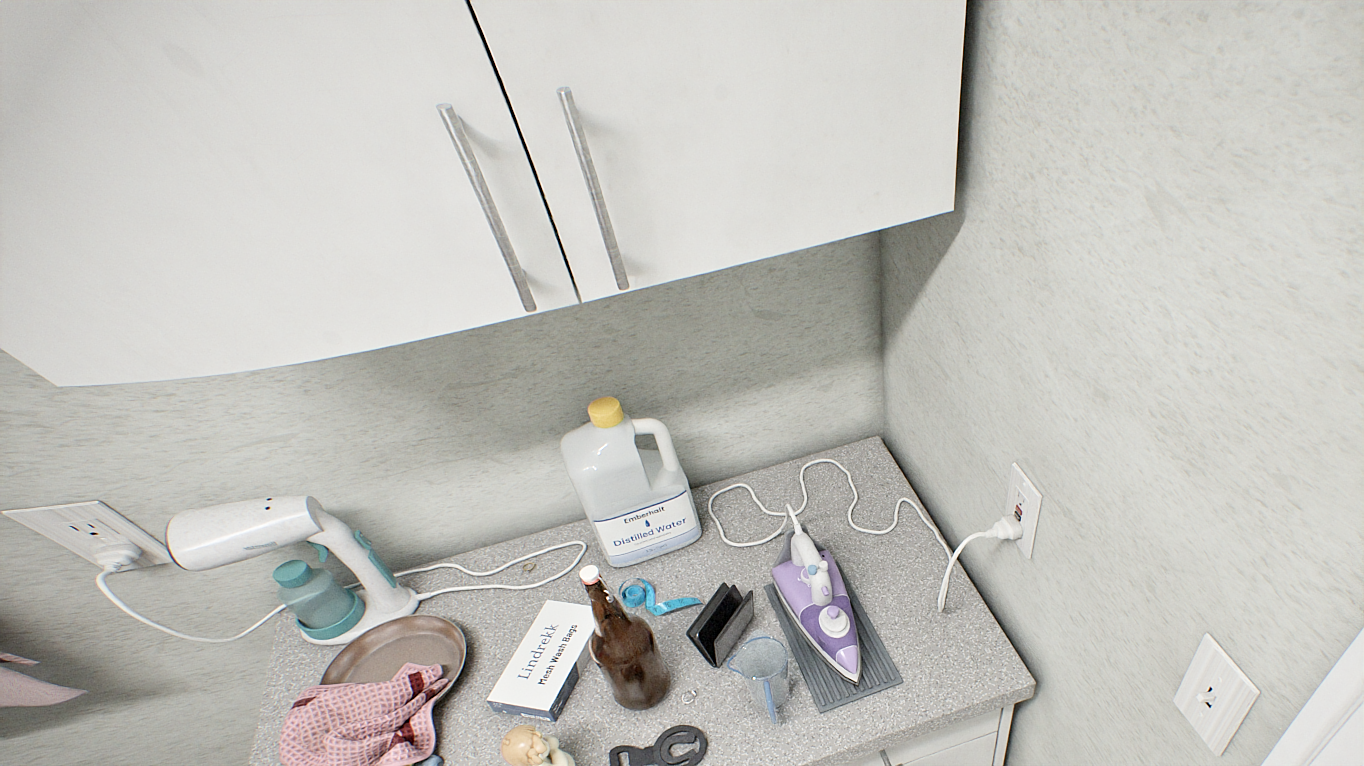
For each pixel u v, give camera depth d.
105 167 0.677
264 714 1.182
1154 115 0.605
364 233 0.730
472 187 0.729
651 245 0.813
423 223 0.737
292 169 0.691
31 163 0.674
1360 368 0.502
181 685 1.409
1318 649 0.602
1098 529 0.851
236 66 0.651
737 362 1.297
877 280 1.276
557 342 1.176
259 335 0.765
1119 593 0.850
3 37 0.639
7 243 0.701
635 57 0.702
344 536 1.159
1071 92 0.688
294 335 0.772
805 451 1.478
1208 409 0.634
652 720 1.117
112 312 0.735
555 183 0.747
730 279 1.193
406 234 0.740
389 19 0.649
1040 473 0.941
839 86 0.769
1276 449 0.580
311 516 1.114
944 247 1.012
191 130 0.669
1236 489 0.631
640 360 1.238
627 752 1.083
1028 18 0.722
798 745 1.071
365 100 0.673
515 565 1.340
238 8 0.636
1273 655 0.650
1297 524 0.583
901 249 1.153
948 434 1.189
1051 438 0.890
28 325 0.735
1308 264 0.516
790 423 1.420
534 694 1.127
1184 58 0.570
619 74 0.706
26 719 1.381
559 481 1.348
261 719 1.177
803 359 1.334
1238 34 0.531
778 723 1.096
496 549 1.369
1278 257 0.534
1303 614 0.605
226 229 0.708
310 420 1.146
